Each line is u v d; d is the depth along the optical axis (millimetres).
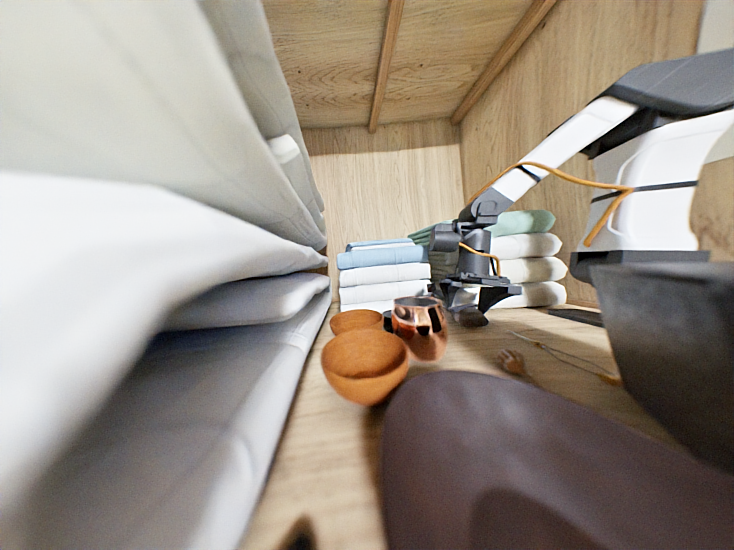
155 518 81
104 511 81
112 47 76
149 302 57
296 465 142
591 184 309
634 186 304
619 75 404
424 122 788
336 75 580
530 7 520
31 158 100
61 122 87
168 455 99
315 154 760
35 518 85
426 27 508
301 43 506
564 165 464
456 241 360
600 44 429
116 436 113
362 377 218
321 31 488
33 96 81
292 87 603
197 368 173
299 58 534
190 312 205
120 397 150
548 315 400
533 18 515
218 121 101
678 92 283
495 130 628
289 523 117
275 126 259
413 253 435
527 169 333
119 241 59
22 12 68
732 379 108
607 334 199
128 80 81
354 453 144
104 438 114
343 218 755
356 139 771
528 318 387
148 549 76
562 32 484
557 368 231
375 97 623
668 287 124
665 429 166
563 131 323
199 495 90
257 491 107
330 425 168
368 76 592
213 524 86
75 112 85
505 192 335
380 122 767
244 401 134
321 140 763
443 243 368
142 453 102
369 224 759
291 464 143
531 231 458
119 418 127
